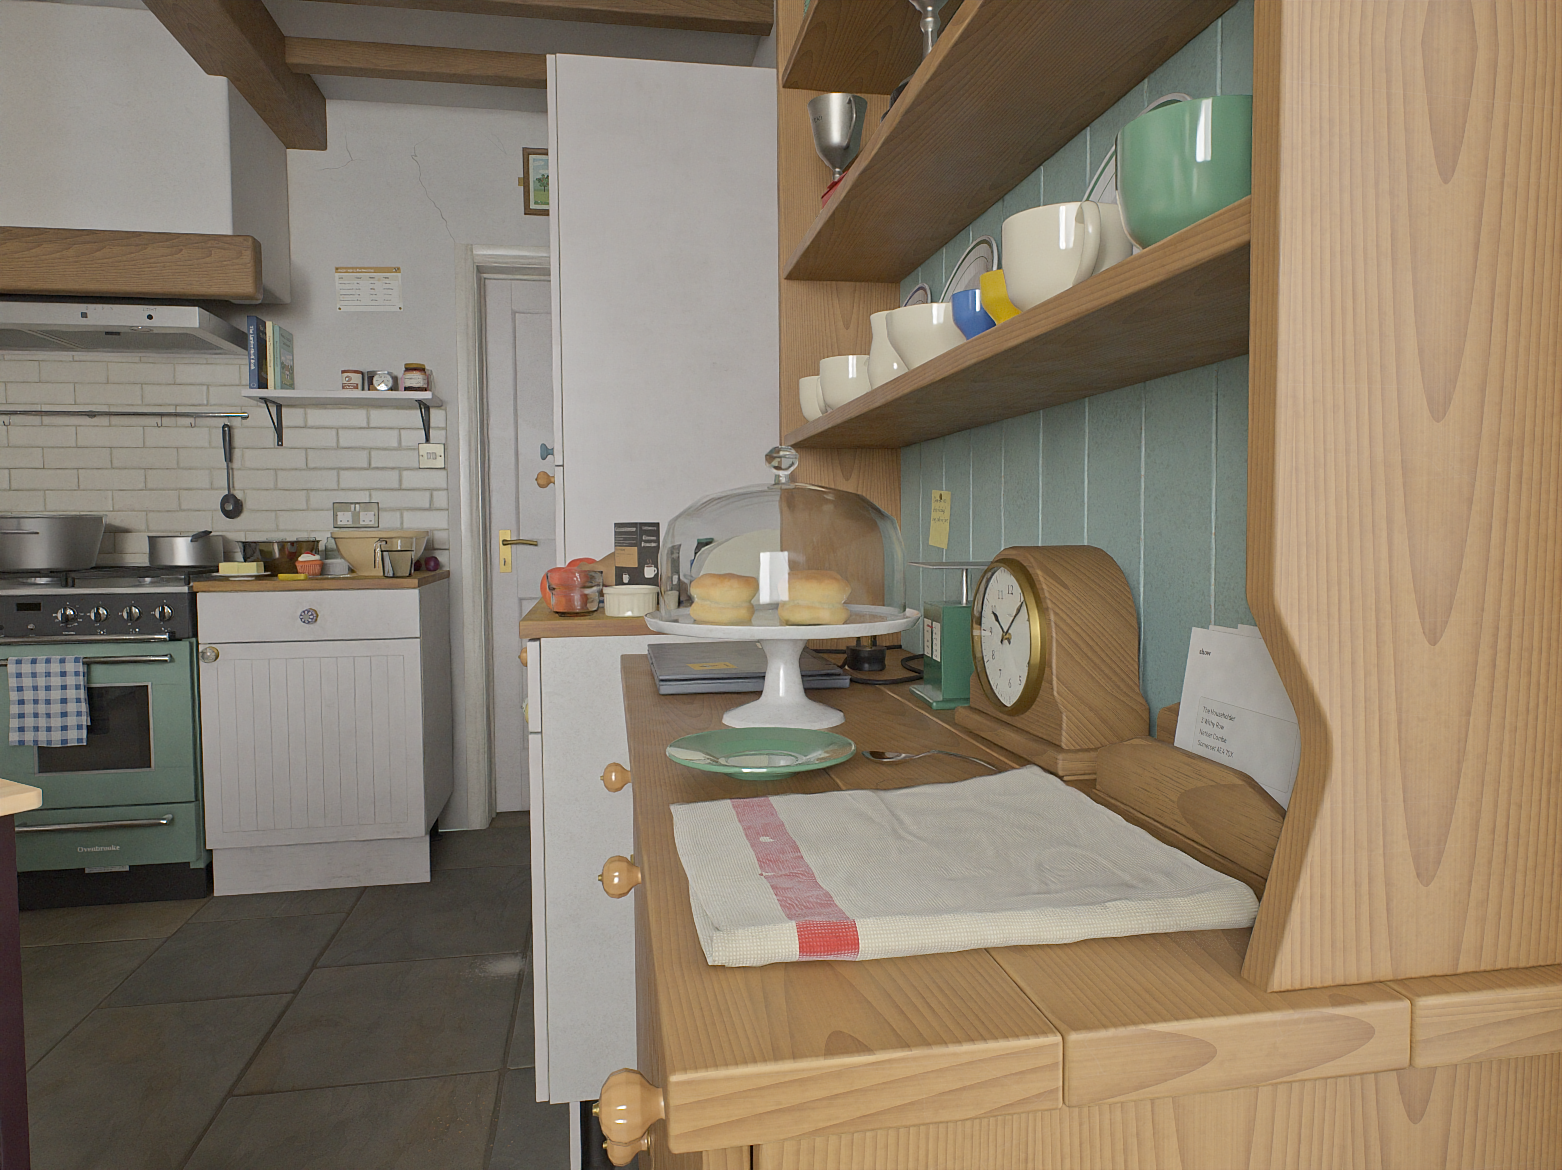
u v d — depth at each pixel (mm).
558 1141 1742
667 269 2309
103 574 2782
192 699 2841
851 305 1538
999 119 923
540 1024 1583
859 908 476
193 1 2415
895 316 945
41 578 2945
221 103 2817
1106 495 920
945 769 798
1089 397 950
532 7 2647
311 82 3202
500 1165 1678
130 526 3317
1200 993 415
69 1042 2092
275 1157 1704
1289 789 547
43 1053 2051
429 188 3438
